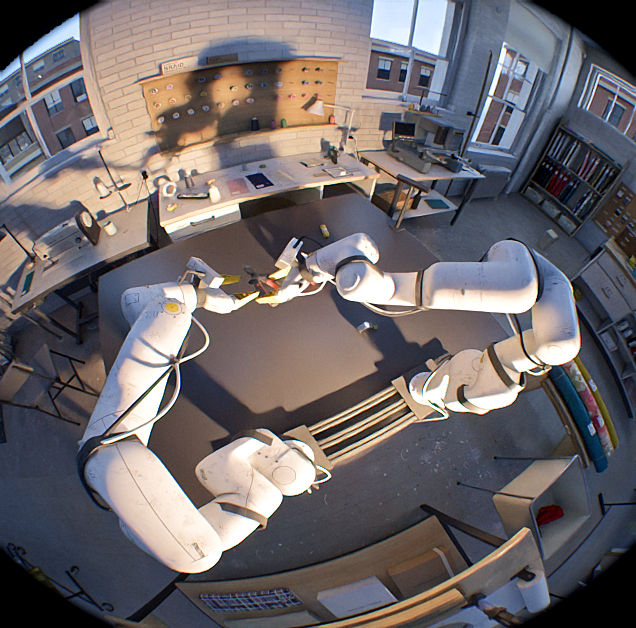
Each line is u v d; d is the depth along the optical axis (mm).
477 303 324
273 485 351
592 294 1822
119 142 967
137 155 1123
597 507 667
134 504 132
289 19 561
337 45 834
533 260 296
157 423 715
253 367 854
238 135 1246
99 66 398
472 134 1923
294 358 878
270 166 1530
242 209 1975
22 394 1212
